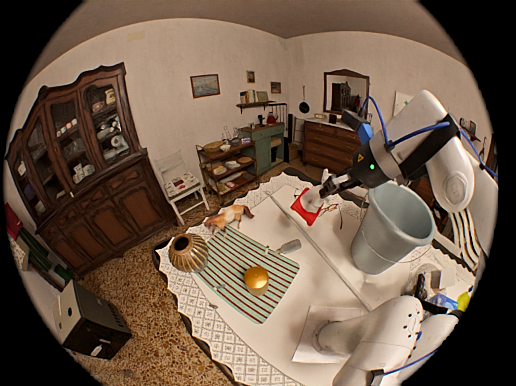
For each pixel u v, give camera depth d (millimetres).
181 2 493
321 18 899
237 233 588
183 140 1719
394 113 1195
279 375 130
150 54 900
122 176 987
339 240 492
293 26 1316
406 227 300
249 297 362
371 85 1347
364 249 334
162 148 1563
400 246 207
